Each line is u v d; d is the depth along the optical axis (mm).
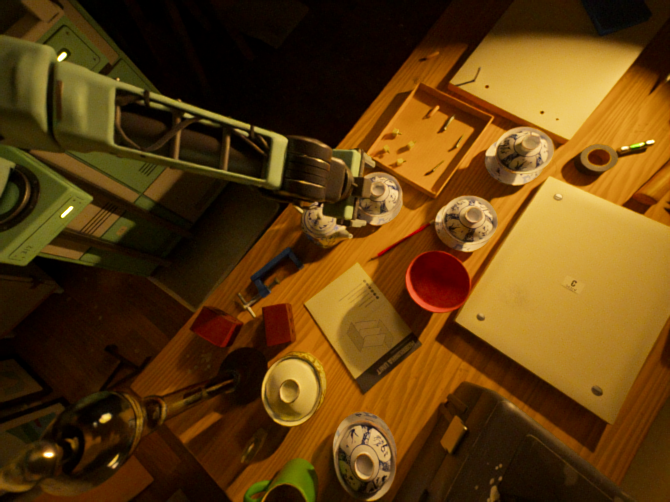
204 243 1371
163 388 651
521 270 629
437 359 617
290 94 1728
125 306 1500
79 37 692
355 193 501
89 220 980
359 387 616
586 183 681
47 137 289
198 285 1324
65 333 1493
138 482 1266
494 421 430
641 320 593
